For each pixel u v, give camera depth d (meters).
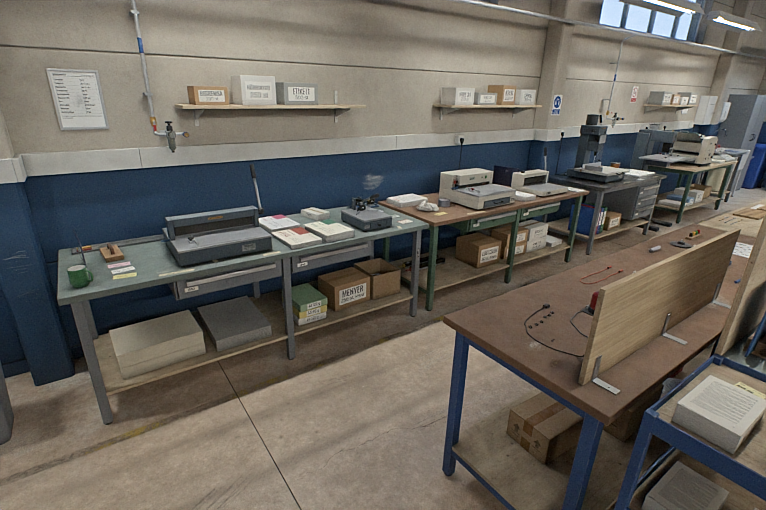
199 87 2.535
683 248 2.583
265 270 2.539
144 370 2.384
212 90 2.580
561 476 1.800
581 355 1.498
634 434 2.032
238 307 2.960
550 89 4.543
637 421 2.016
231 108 2.652
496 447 1.940
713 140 5.976
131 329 2.517
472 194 3.533
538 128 4.749
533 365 1.437
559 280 2.099
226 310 2.916
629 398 1.290
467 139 4.190
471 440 1.976
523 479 1.782
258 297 3.278
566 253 4.613
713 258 1.723
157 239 2.677
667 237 2.778
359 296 3.198
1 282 2.311
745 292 1.360
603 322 1.280
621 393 1.311
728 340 1.434
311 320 2.941
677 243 2.635
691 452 1.069
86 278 2.053
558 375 1.389
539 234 4.352
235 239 2.446
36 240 2.373
